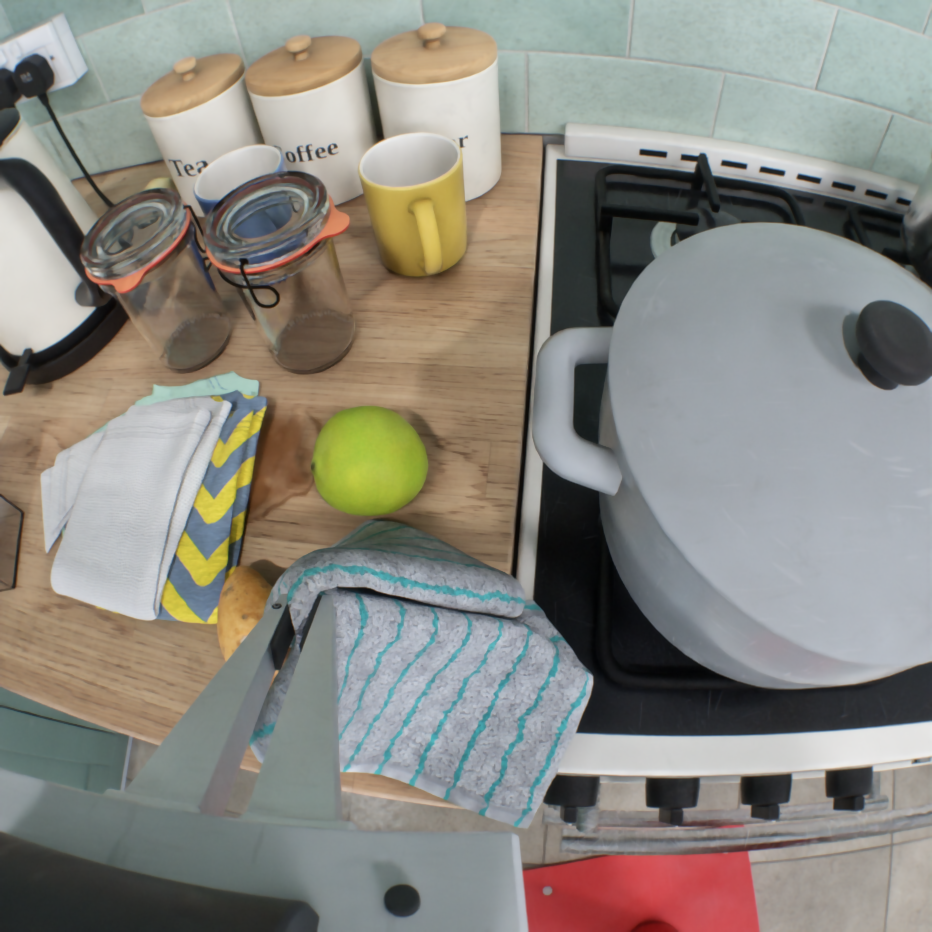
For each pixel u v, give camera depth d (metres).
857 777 0.330
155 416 0.410
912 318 0.205
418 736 0.306
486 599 0.299
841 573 0.197
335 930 0.076
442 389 0.436
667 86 0.510
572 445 0.256
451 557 0.317
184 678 0.344
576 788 0.347
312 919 0.074
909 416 0.213
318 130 0.467
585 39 0.479
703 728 0.326
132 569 0.353
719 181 0.539
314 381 0.446
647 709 0.334
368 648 0.247
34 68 0.434
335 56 0.438
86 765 0.915
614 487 0.253
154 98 0.443
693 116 0.535
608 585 0.356
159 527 0.361
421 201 0.411
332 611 0.208
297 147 0.479
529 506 0.401
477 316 0.467
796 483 0.209
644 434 0.236
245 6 0.455
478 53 0.421
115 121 0.569
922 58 0.396
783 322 0.240
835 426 0.214
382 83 0.434
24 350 0.438
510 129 0.585
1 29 0.420
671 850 0.401
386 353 0.454
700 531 0.216
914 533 0.196
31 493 0.414
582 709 0.319
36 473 0.423
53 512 0.396
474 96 0.441
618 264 0.501
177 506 0.373
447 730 0.310
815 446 0.213
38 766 0.780
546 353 0.278
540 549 0.385
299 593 0.208
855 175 0.526
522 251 0.500
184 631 0.359
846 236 0.520
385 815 1.082
